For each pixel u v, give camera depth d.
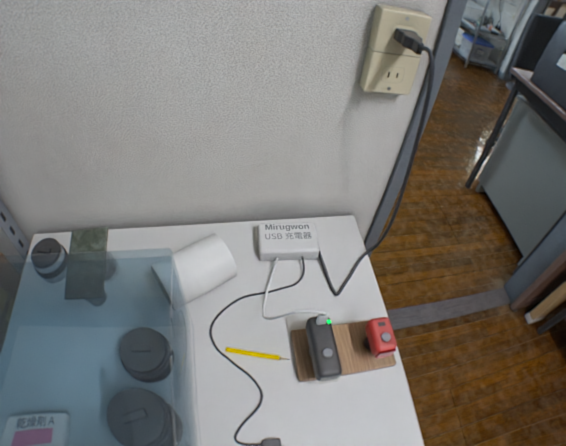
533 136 1.278
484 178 1.670
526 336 1.195
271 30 0.384
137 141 0.474
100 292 0.411
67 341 0.443
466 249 1.479
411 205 1.629
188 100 0.440
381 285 1.332
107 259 0.481
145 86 0.412
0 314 0.506
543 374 1.085
